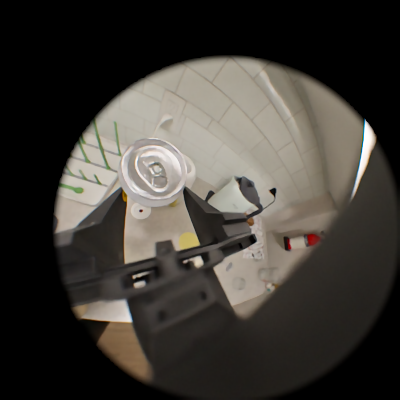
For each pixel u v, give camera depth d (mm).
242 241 90
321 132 175
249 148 289
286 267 818
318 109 113
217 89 128
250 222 526
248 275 482
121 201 58
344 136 100
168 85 102
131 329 519
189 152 305
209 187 455
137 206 179
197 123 211
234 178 289
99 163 156
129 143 221
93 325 133
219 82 113
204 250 59
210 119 202
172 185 77
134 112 137
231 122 211
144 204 71
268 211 693
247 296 440
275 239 988
